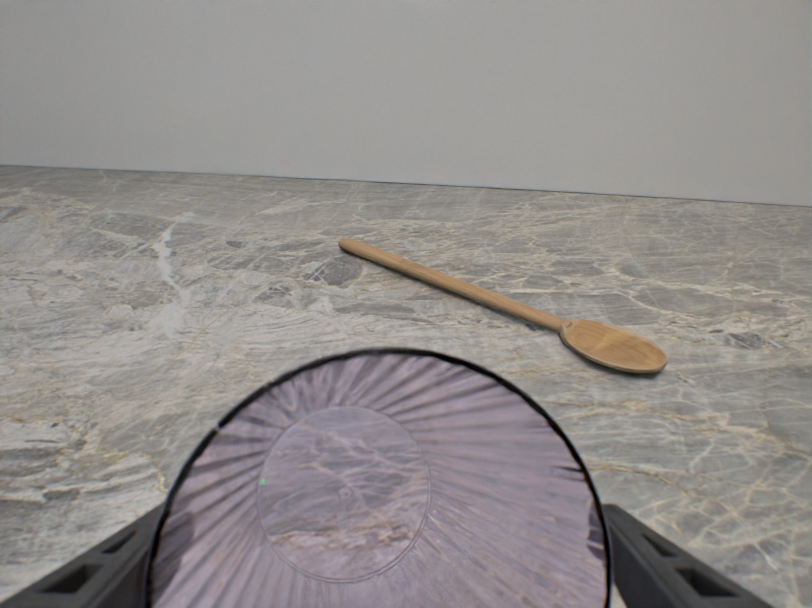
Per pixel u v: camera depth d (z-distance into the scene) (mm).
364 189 731
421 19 654
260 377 433
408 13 653
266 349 461
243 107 727
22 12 705
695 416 399
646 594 105
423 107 700
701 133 672
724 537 320
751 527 325
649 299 523
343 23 666
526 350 461
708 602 93
